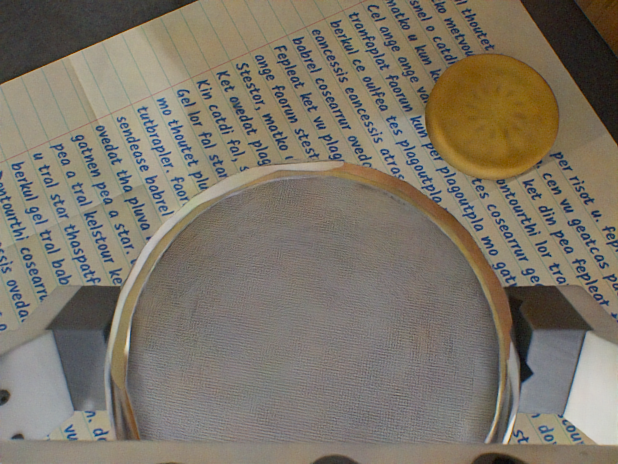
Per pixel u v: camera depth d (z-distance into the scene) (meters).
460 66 0.181
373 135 0.184
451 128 0.177
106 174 0.180
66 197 0.178
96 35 0.192
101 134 0.183
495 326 0.082
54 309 0.087
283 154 0.182
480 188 0.181
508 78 0.180
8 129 0.183
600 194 0.181
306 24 0.194
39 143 0.182
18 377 0.078
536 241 0.177
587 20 0.196
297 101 0.187
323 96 0.187
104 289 0.094
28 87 0.186
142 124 0.184
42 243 0.174
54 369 0.084
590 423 0.083
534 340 0.081
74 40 0.191
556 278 0.174
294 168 0.087
